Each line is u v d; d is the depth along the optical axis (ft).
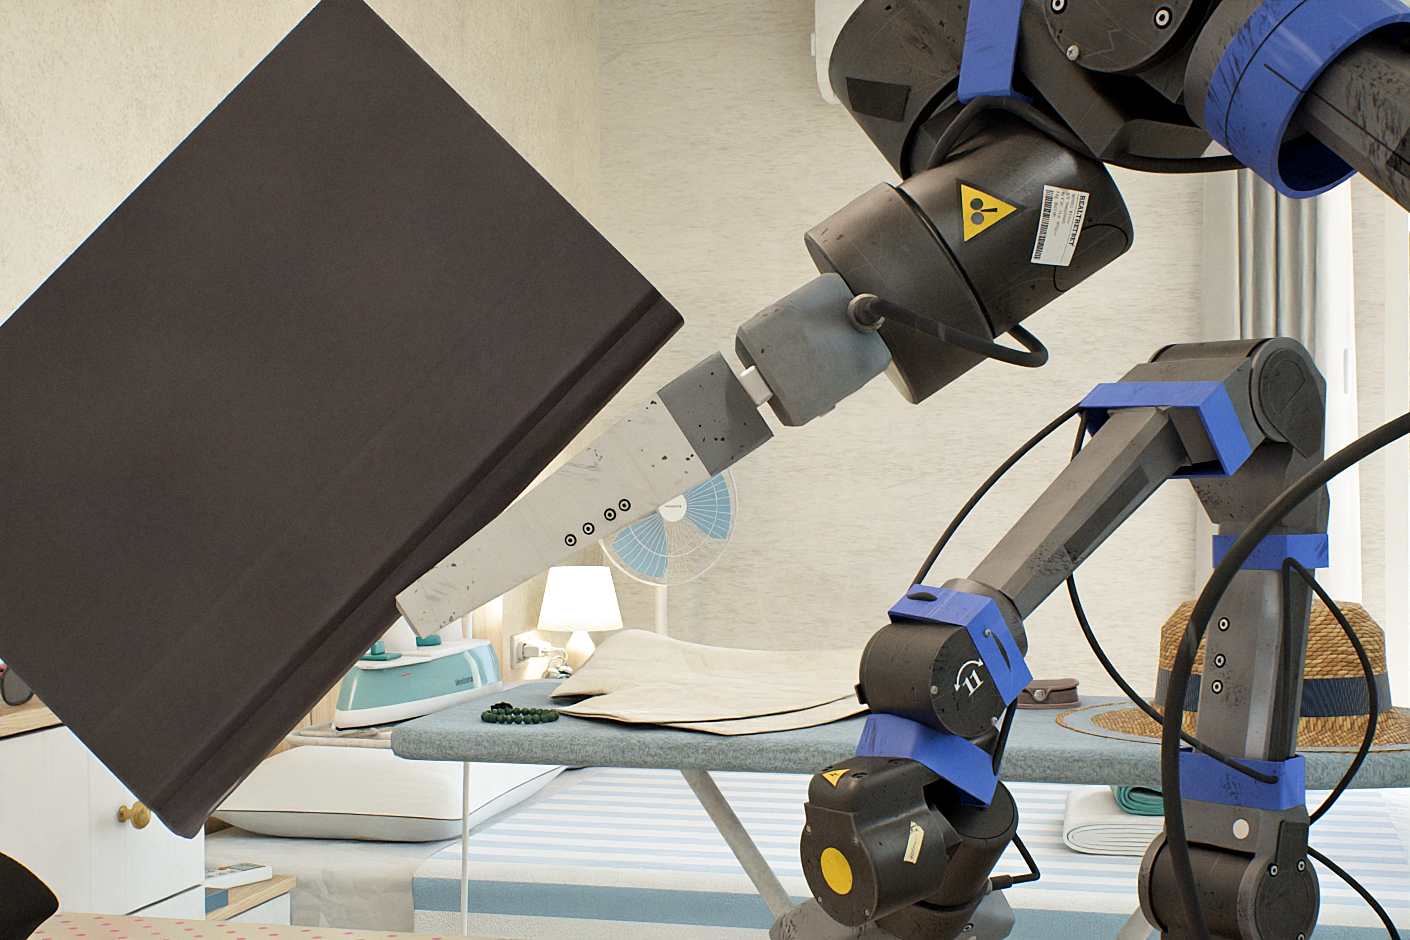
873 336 1.922
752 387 1.835
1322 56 1.704
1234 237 16.234
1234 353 3.693
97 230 2.053
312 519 2.033
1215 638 3.837
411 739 5.881
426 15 14.467
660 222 18.190
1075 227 1.963
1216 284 16.450
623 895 9.545
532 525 1.986
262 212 2.049
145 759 2.027
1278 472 3.719
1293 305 16.686
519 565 1.996
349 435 2.036
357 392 2.038
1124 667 17.118
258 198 2.050
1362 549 16.569
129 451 2.042
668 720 5.772
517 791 11.307
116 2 10.495
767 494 17.958
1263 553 3.768
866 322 1.851
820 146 17.769
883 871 3.192
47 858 7.314
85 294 2.050
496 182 2.044
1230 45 1.760
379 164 2.048
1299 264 16.667
